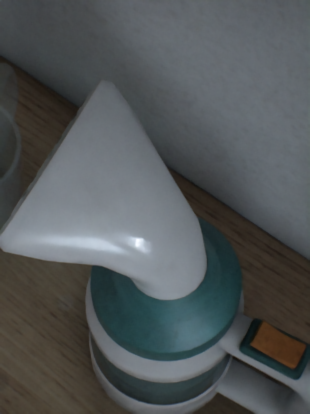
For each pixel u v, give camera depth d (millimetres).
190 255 560
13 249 531
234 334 620
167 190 553
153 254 549
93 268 615
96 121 543
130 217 539
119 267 548
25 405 718
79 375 727
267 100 633
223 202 781
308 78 588
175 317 589
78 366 730
